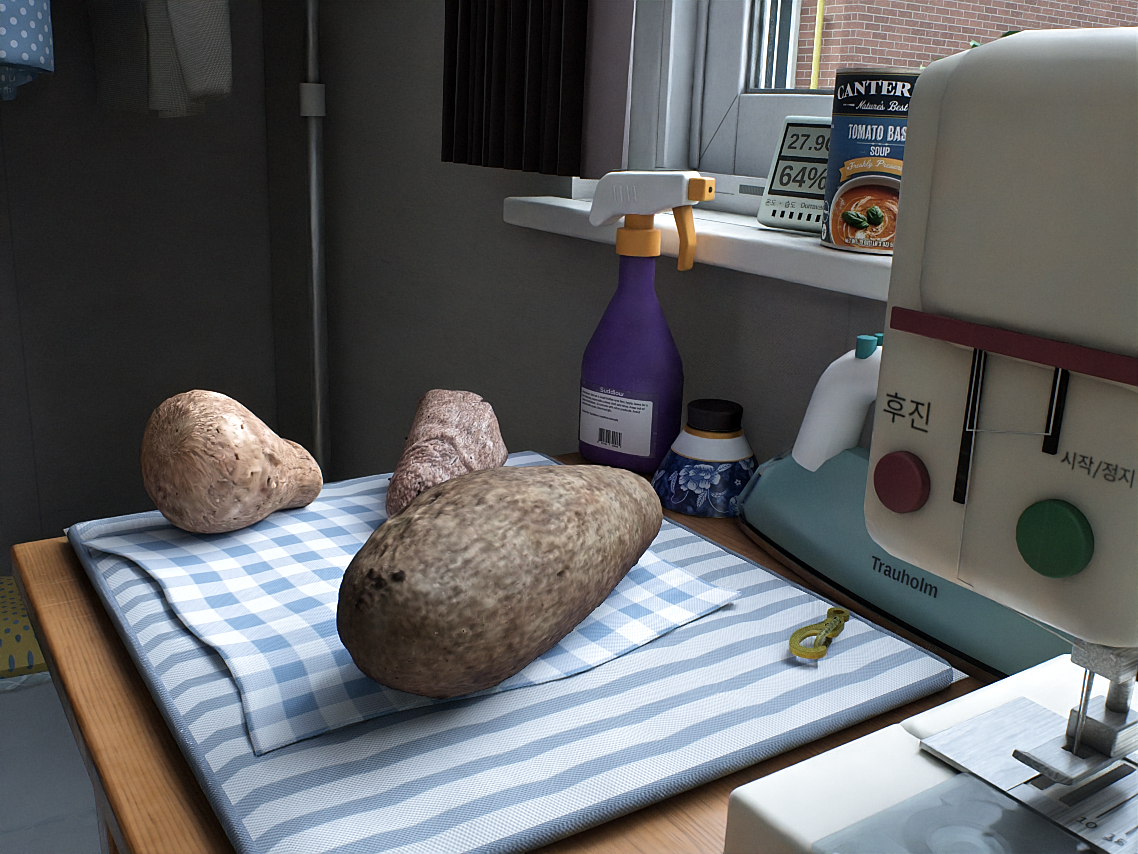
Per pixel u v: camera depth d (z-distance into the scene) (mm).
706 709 471
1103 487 250
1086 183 238
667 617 553
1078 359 244
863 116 679
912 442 295
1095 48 237
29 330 1632
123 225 1669
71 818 1110
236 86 1709
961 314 271
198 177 1712
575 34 867
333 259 1576
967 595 544
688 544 654
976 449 278
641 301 809
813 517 647
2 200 1568
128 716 481
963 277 268
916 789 327
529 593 447
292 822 388
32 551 650
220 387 1818
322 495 712
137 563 589
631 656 515
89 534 641
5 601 1440
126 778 437
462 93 1019
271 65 1695
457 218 1243
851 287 688
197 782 436
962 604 546
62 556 645
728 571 616
